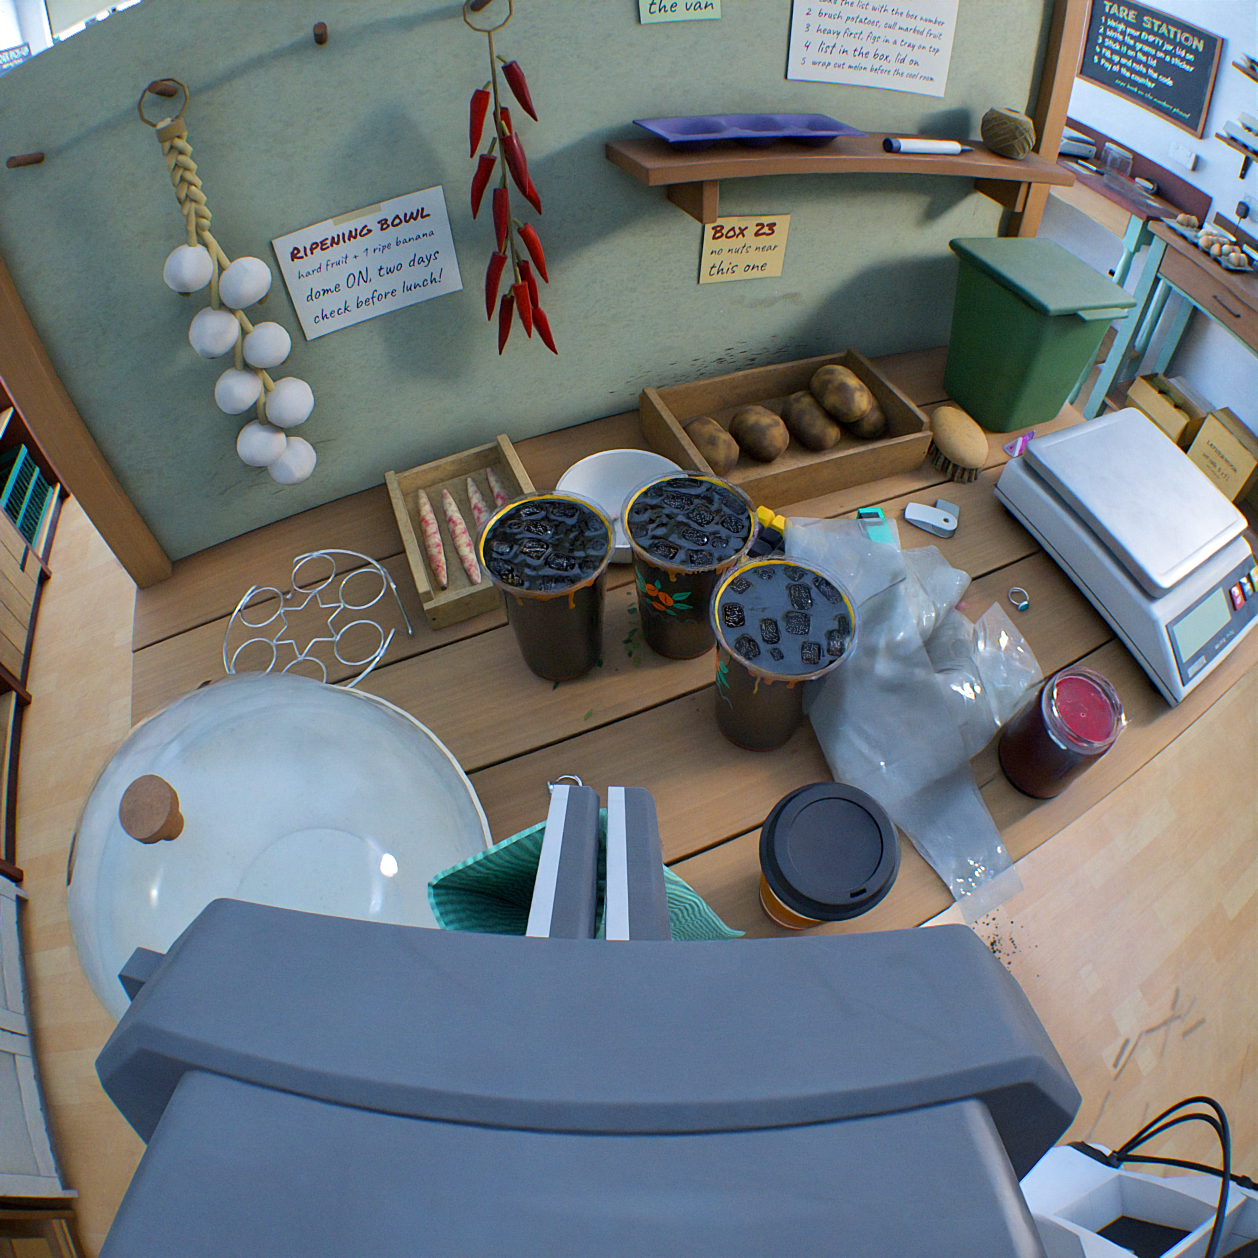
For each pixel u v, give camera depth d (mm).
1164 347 1979
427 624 607
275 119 388
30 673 1599
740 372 737
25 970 1088
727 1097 51
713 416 757
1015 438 755
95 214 368
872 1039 57
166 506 608
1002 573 629
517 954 68
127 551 598
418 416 668
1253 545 1582
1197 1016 996
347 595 629
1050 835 473
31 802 1358
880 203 651
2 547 1529
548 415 733
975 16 468
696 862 480
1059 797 491
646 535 485
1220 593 532
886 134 569
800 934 446
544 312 632
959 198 672
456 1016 59
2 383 1604
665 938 88
